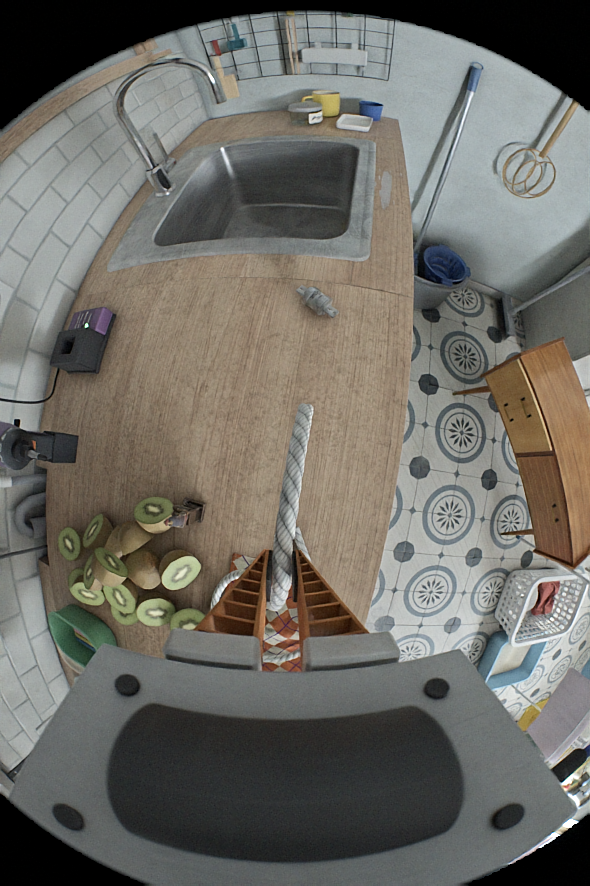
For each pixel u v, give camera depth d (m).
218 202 0.503
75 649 0.327
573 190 0.273
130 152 0.256
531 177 0.354
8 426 0.180
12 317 0.234
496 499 1.193
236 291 0.349
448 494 1.208
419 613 1.208
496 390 0.854
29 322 0.278
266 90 0.270
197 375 0.351
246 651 0.063
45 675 0.303
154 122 0.229
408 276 0.337
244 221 0.597
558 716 0.455
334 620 0.086
